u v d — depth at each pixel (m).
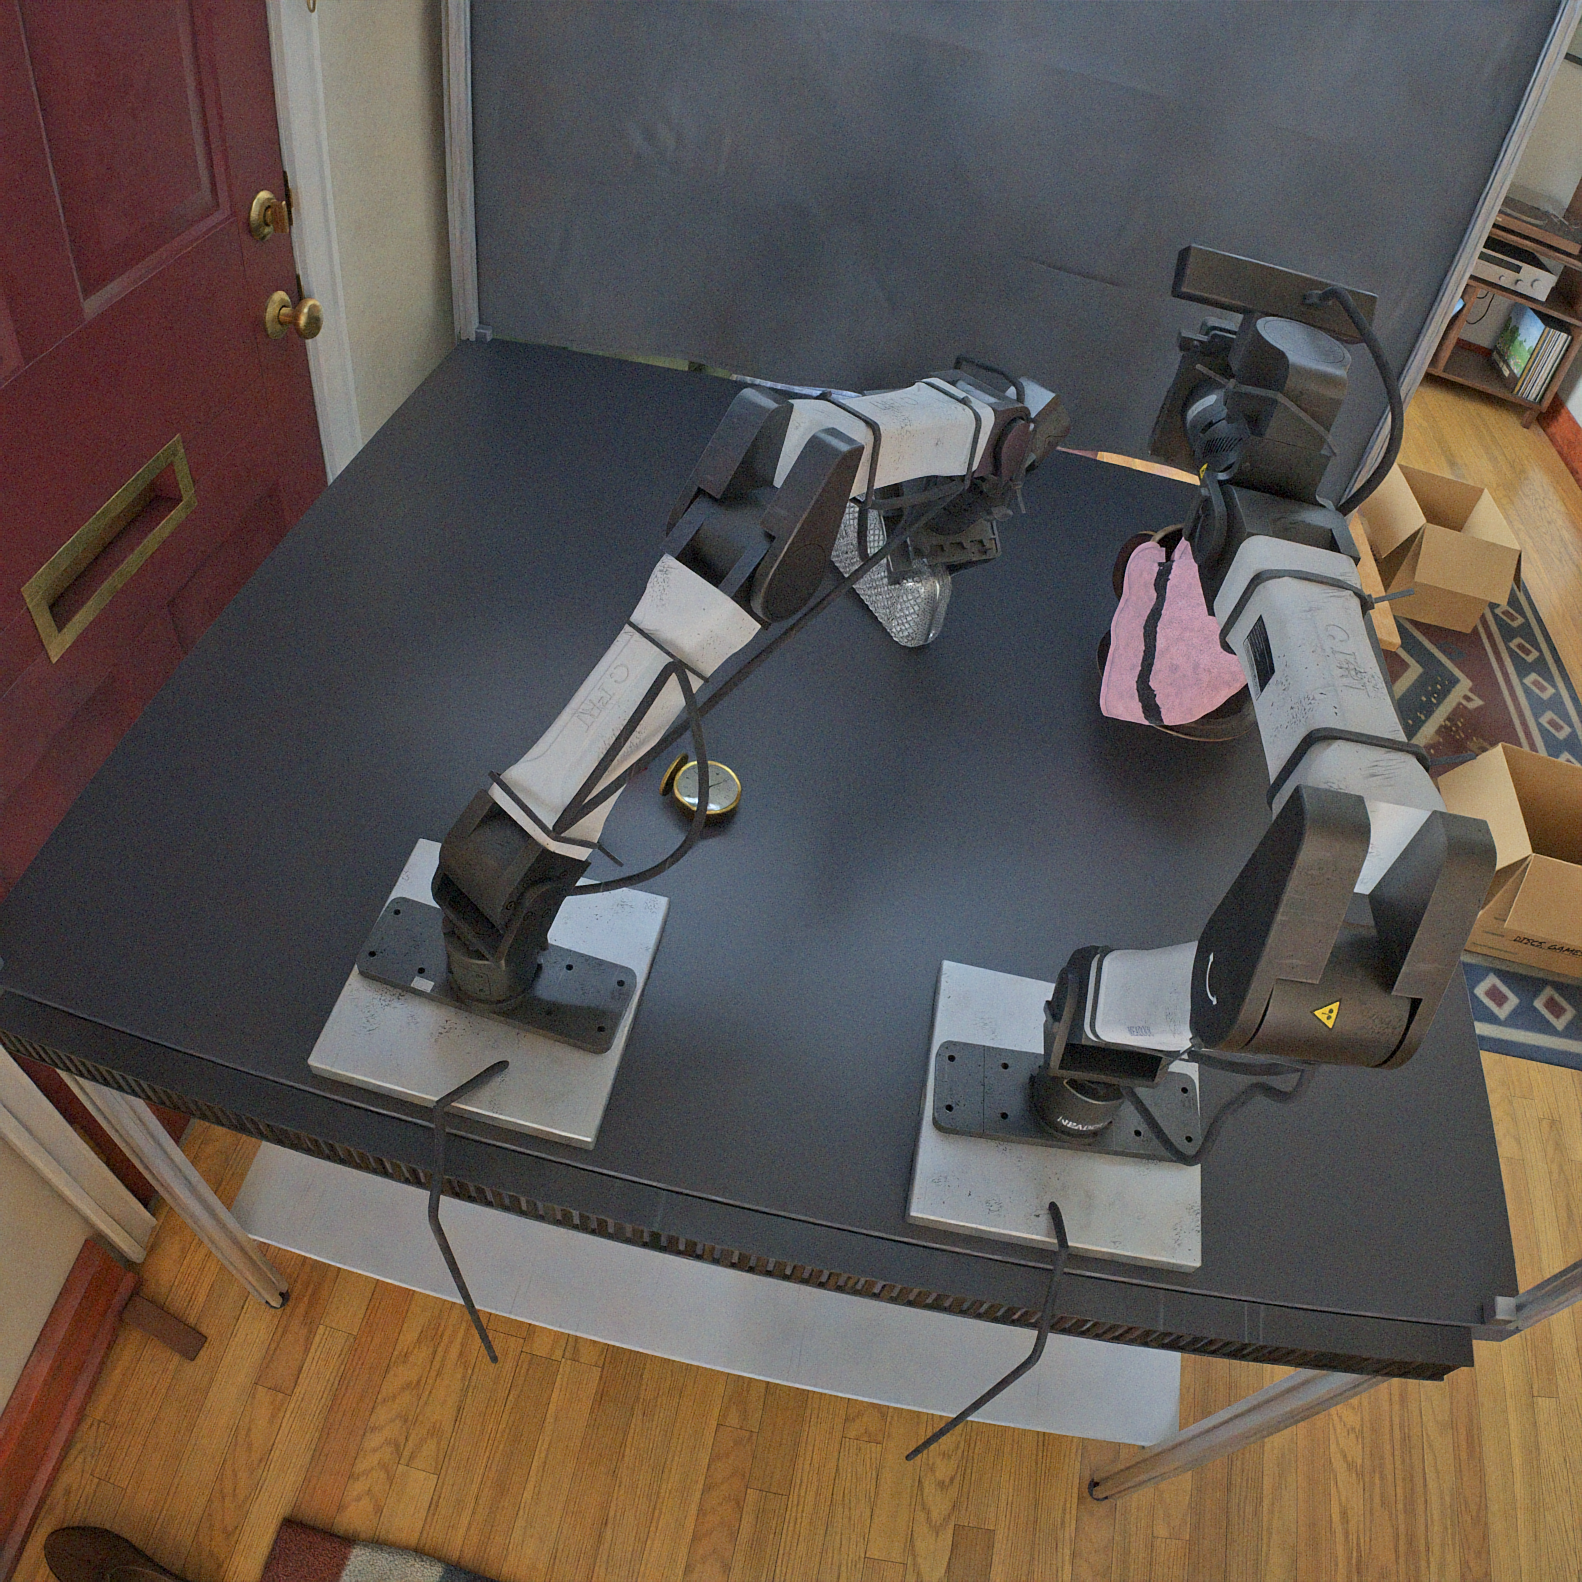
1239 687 0.980
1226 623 0.555
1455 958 0.423
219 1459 1.270
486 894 0.702
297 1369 1.370
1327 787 0.427
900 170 1.251
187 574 1.307
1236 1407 1.058
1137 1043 0.643
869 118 1.207
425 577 1.122
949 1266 0.725
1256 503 0.563
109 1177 1.329
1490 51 0.981
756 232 1.331
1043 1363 1.297
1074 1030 0.703
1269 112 1.108
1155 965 0.604
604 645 1.085
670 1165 0.747
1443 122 1.052
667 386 1.437
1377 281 1.204
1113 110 1.137
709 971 0.856
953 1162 0.755
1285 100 1.095
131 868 0.842
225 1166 1.545
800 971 0.866
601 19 1.156
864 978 0.869
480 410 1.348
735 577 0.688
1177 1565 1.325
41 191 0.875
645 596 0.714
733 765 1.001
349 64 1.314
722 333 1.448
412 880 0.853
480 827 0.716
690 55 1.184
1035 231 1.269
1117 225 1.230
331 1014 0.767
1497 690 2.745
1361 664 0.482
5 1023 0.737
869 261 1.344
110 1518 1.188
